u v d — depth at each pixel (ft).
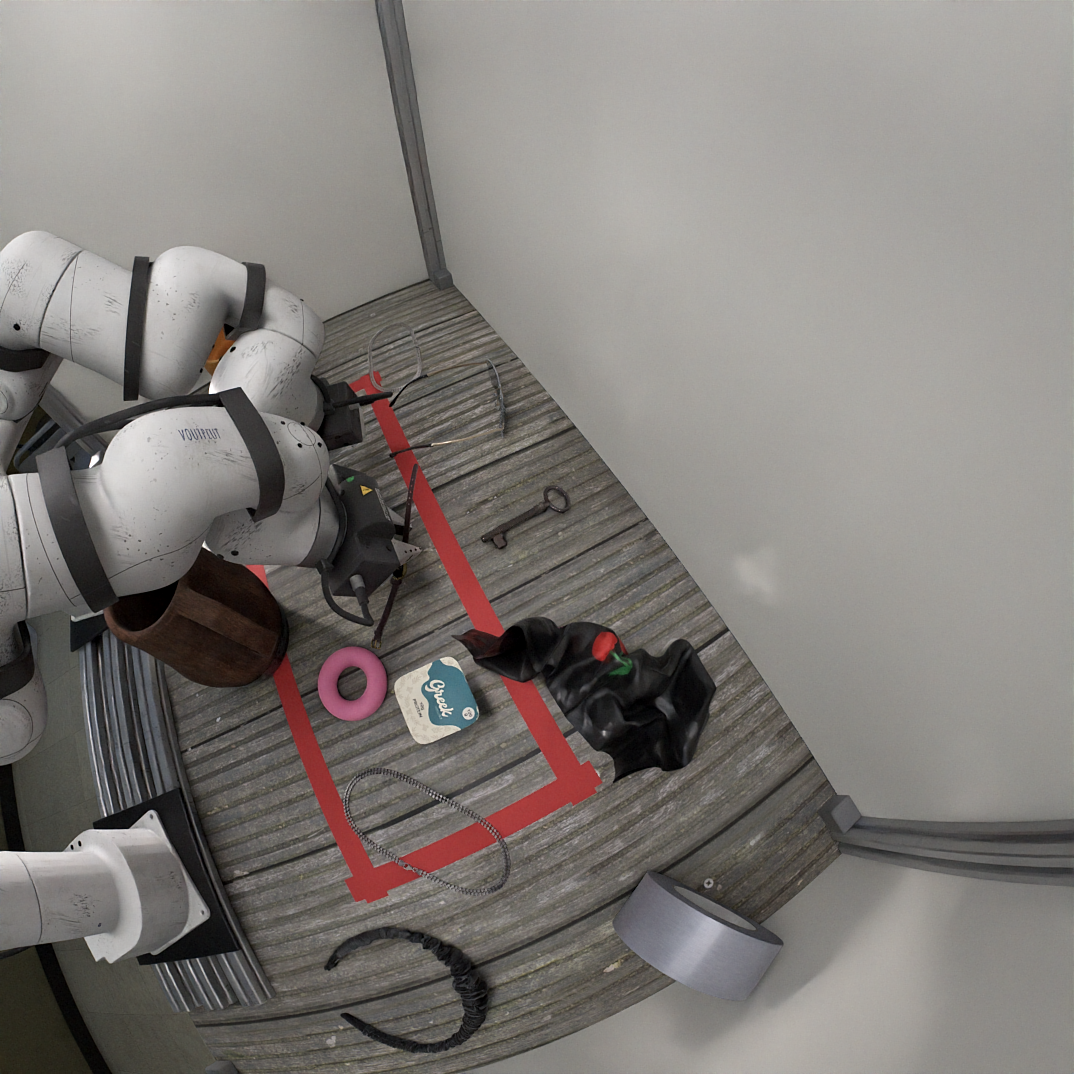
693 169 0.652
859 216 0.441
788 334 0.691
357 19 1.027
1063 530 0.335
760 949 0.622
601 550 1.551
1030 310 0.283
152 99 0.835
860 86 0.302
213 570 1.055
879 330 0.518
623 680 1.201
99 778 1.025
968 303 0.362
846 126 0.363
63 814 3.052
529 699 1.317
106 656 1.256
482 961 0.921
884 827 0.848
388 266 2.244
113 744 1.157
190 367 0.835
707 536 1.285
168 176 1.165
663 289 0.935
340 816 1.135
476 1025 0.770
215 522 0.881
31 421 4.971
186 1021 2.006
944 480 0.517
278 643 1.320
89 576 0.518
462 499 1.666
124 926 0.588
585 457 1.742
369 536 1.224
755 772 1.169
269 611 1.261
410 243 2.194
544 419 1.842
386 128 1.570
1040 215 0.208
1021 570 0.419
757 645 1.266
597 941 0.948
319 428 1.330
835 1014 0.419
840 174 0.424
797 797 1.114
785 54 0.349
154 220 1.278
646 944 0.703
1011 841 0.429
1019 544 0.414
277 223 1.689
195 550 0.749
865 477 0.673
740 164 0.561
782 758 1.180
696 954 0.638
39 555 0.423
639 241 0.910
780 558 1.007
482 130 1.187
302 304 1.025
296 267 1.943
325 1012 0.784
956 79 0.188
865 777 0.939
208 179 1.302
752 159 0.534
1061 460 0.314
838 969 0.544
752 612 1.222
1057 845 0.301
